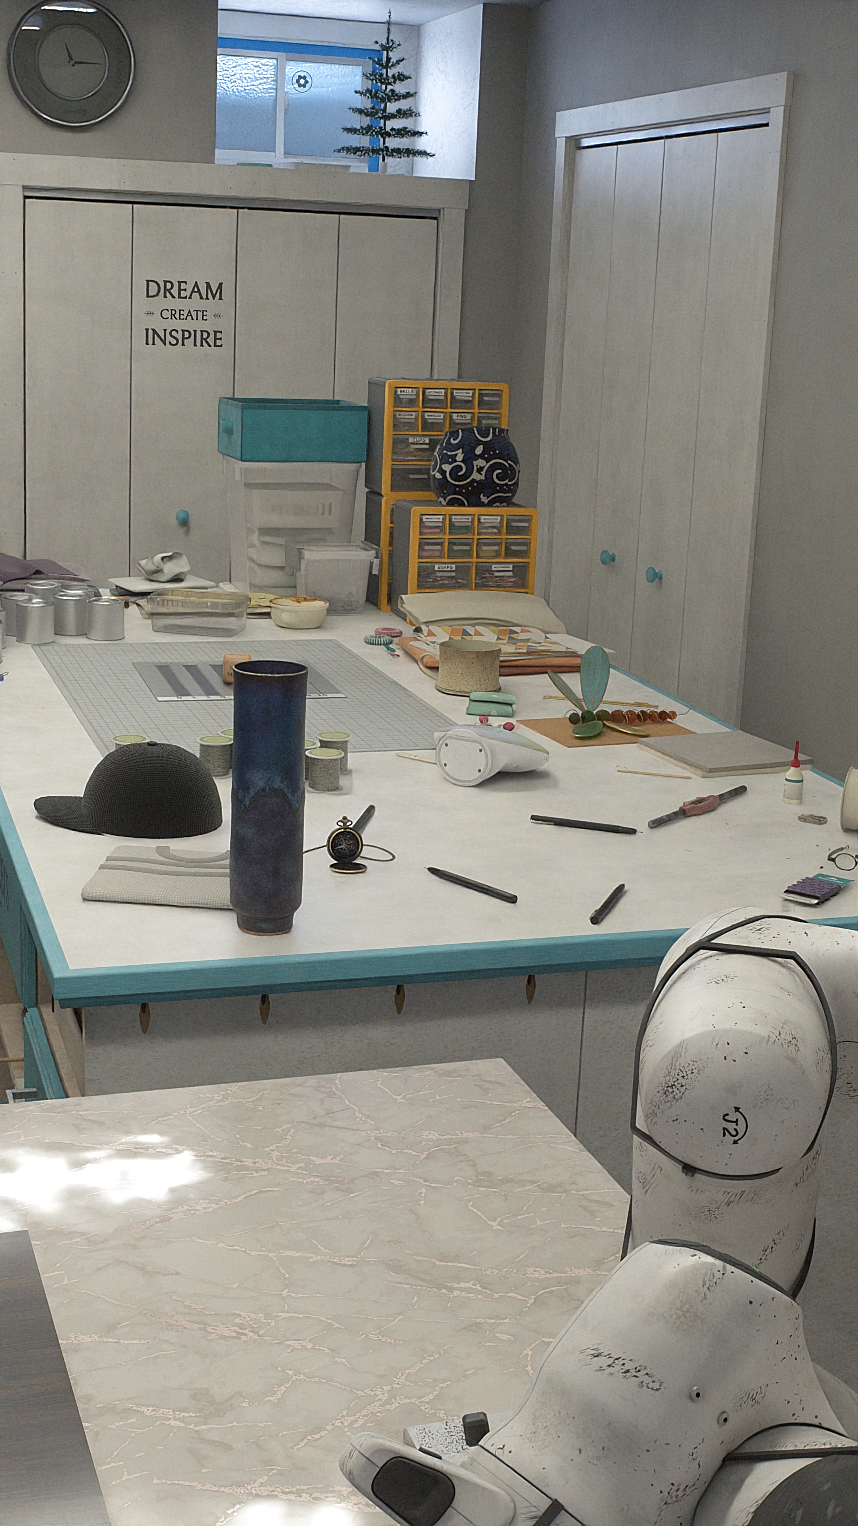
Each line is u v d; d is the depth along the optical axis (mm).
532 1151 1766
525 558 4133
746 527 4335
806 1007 1074
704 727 3269
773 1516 738
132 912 2203
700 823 2679
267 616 4101
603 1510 771
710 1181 1043
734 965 1096
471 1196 1673
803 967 1109
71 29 5113
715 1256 816
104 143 5251
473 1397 1369
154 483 5539
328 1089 1881
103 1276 1511
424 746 3034
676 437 4728
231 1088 1873
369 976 2106
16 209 5209
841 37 3882
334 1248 1572
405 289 5625
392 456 4197
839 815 2752
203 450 5559
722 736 3137
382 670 3619
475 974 2152
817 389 4036
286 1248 1569
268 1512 1229
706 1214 1090
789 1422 825
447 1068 1944
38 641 3718
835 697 4014
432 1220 1627
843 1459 746
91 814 2515
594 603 5260
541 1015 2219
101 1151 1725
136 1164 1704
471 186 5597
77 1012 2417
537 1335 1455
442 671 3442
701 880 2420
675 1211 1104
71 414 5418
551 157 5406
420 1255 1568
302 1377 1384
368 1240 1588
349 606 4199
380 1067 2171
